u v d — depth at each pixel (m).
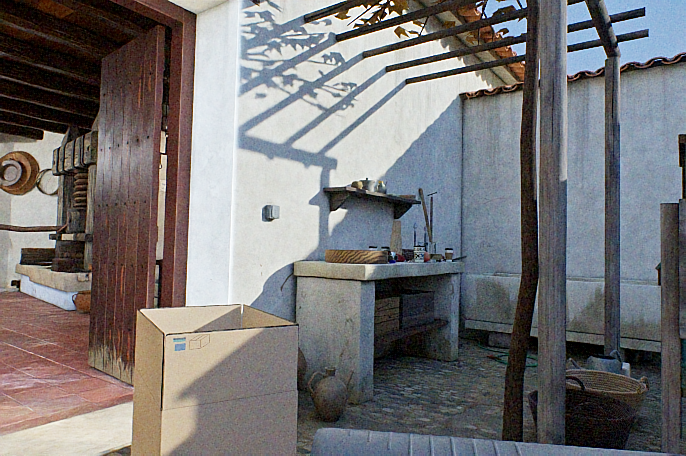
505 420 2.004
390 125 3.980
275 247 2.849
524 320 1.922
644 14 2.860
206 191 2.708
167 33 4.205
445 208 4.897
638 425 2.442
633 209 4.277
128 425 2.281
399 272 2.954
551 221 1.726
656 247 4.159
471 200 5.188
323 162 3.236
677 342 1.499
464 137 5.270
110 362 3.080
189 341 1.427
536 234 1.873
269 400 1.557
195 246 2.744
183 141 2.764
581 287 3.851
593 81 4.523
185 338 1.421
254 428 1.527
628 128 4.331
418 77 4.120
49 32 4.085
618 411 2.219
